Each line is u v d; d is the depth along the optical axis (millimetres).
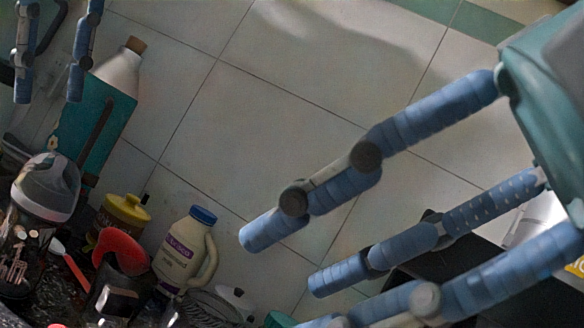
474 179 690
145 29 955
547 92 128
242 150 816
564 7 705
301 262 740
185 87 885
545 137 141
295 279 737
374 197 730
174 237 675
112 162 898
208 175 825
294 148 788
